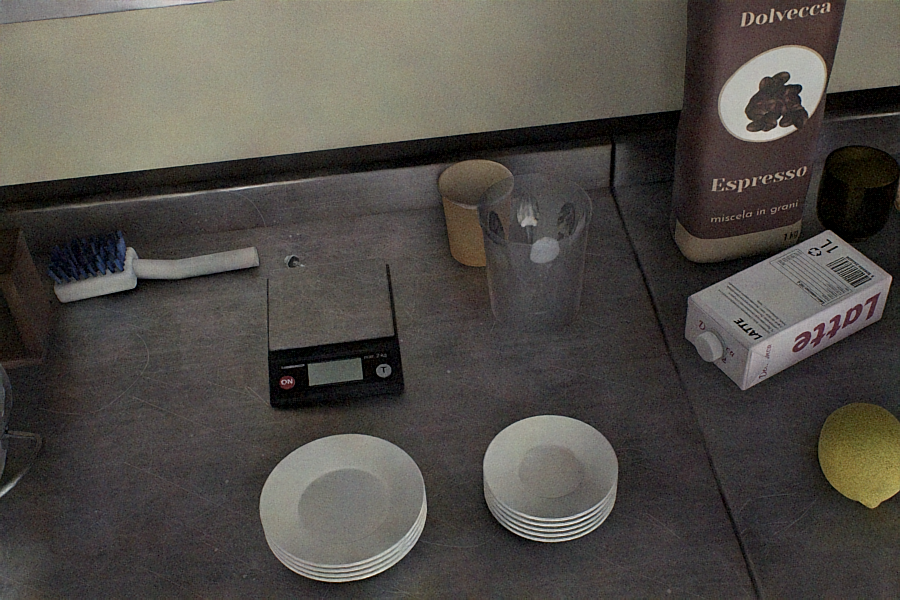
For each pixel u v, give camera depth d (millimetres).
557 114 1336
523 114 1331
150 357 1217
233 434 1136
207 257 1291
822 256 1192
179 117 1278
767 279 1171
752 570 1001
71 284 1267
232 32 1217
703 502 1053
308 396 1149
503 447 1053
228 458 1115
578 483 1029
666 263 1284
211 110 1277
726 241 1255
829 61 1131
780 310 1139
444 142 1343
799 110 1156
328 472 1061
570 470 1040
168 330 1245
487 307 1247
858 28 1308
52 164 1299
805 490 1057
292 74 1259
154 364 1210
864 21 1303
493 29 1252
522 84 1303
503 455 1048
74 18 1185
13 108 1246
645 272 1276
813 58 1119
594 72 1304
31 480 1107
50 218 1317
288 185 1326
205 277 1303
